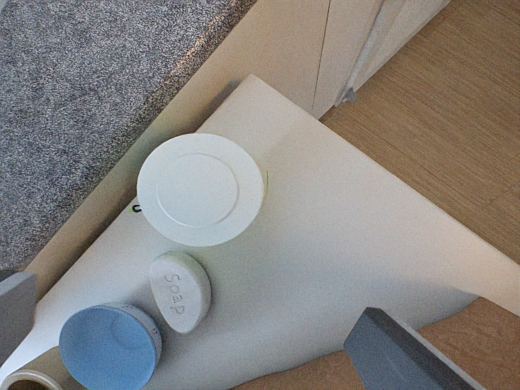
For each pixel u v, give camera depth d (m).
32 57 0.202
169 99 0.201
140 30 0.183
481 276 0.209
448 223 0.210
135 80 0.188
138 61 0.186
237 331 0.254
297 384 0.211
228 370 0.259
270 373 0.251
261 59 0.276
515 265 0.204
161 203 0.158
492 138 0.826
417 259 0.217
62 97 0.200
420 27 0.740
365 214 0.222
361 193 0.221
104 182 0.246
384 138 0.887
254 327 0.250
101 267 0.278
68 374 0.260
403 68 0.857
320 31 0.326
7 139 0.214
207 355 0.263
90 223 0.291
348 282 0.229
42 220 0.215
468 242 0.209
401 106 0.868
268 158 0.234
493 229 0.848
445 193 0.865
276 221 0.237
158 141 0.258
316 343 0.240
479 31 0.808
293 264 0.238
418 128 0.864
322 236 0.230
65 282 0.289
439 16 0.825
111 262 0.275
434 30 0.831
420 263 0.217
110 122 0.194
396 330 0.065
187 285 0.232
